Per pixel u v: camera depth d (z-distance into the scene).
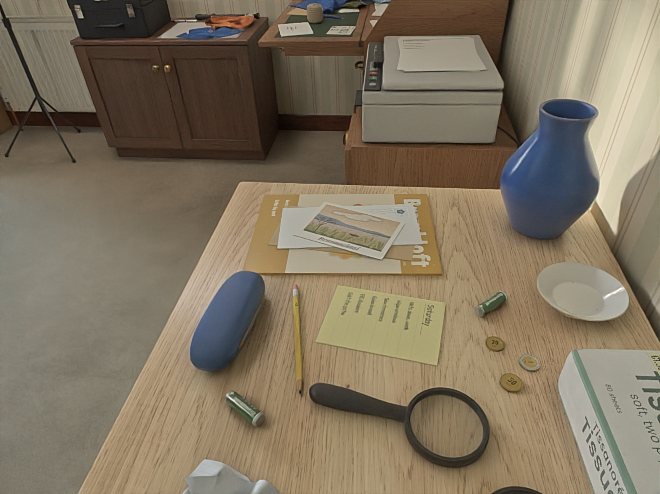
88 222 2.151
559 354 0.565
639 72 0.693
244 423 0.508
